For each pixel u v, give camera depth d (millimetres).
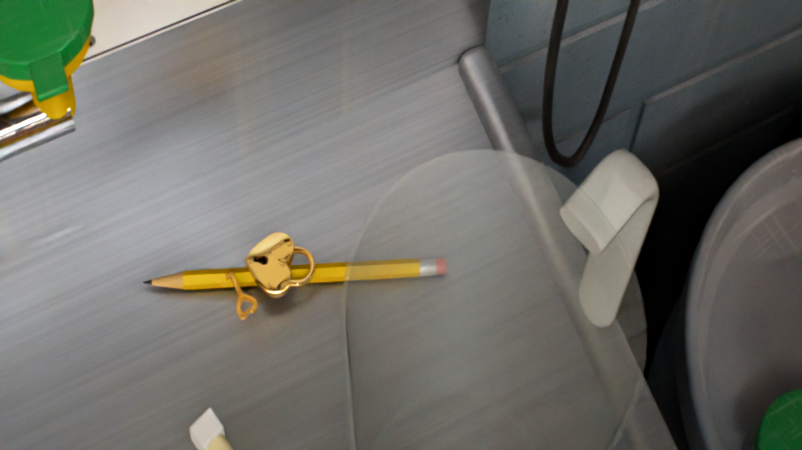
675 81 892
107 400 576
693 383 691
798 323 745
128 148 593
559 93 819
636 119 904
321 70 623
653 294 1168
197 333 594
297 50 602
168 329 594
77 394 576
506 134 644
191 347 590
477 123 658
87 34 426
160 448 566
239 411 576
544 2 735
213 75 586
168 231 620
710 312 746
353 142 649
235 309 601
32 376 580
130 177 609
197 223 622
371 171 641
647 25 812
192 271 603
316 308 603
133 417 572
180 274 601
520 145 641
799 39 934
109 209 619
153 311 598
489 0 650
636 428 570
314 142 648
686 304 716
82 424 570
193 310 600
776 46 923
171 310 599
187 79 579
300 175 638
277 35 587
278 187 634
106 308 598
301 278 604
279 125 638
